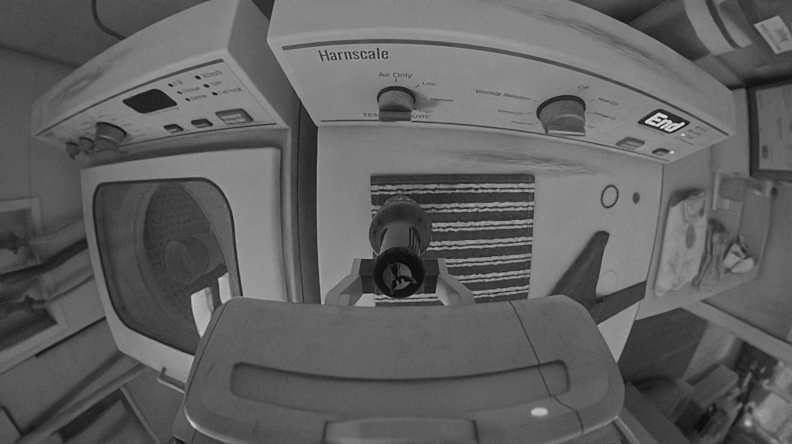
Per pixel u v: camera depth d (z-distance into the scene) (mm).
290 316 107
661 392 1260
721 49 121
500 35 173
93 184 325
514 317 106
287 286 382
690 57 172
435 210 361
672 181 355
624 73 174
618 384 63
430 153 353
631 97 200
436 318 109
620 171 354
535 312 108
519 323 103
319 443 60
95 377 345
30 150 190
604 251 375
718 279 352
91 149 272
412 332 102
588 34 169
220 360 81
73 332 287
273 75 270
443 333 102
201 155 322
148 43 166
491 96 255
